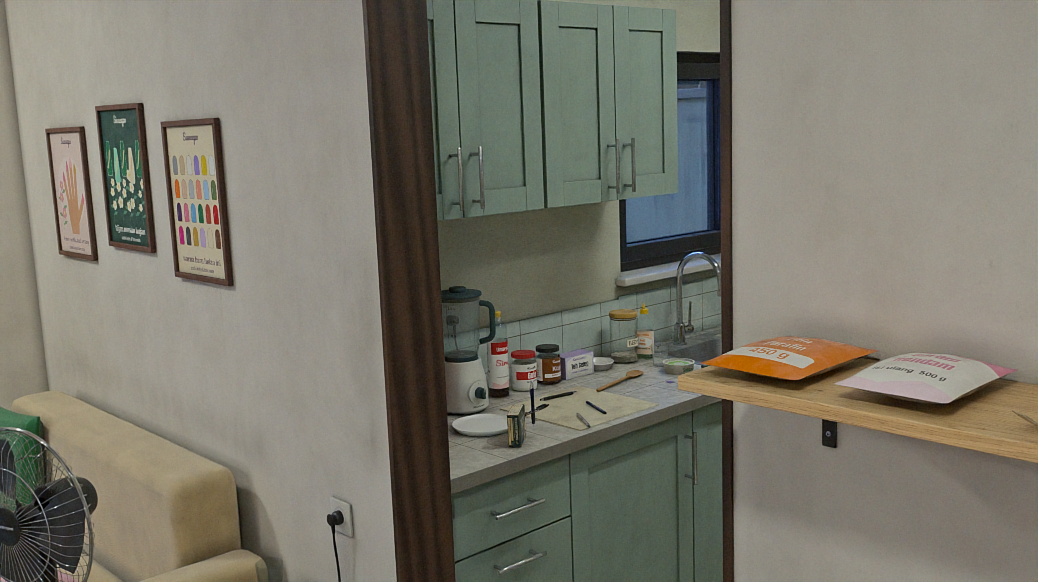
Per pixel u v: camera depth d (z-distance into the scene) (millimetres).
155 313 3198
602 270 3697
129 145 3150
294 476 2686
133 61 3065
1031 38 1218
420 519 2394
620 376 3439
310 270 2487
